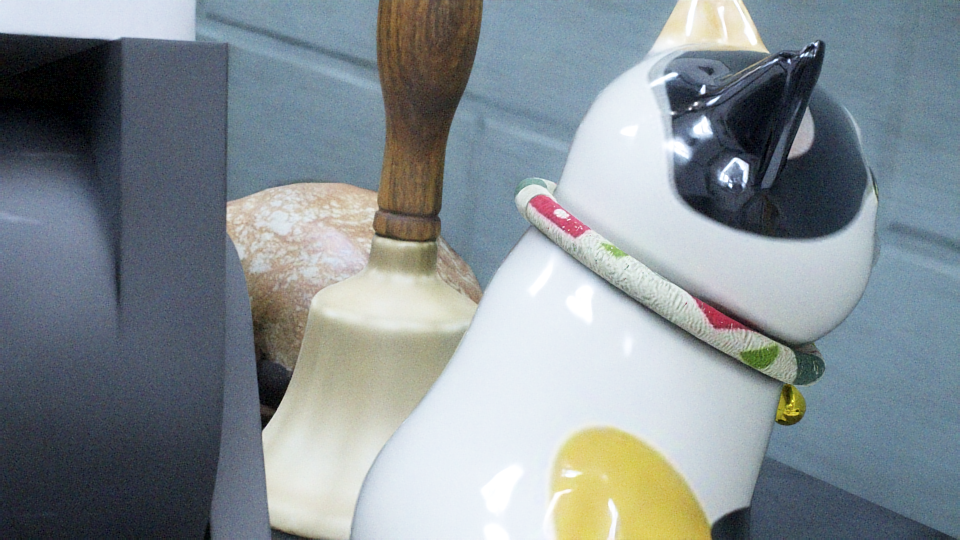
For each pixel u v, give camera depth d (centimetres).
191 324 29.9
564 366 54.7
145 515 30.1
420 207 68.6
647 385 54.4
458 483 54.9
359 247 77.0
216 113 30.1
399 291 68.5
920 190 85.0
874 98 86.7
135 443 29.7
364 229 77.6
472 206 105.4
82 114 31.1
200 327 29.9
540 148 101.6
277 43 117.4
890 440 86.4
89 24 29.9
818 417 89.1
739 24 58.0
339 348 68.1
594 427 54.4
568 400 54.5
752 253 54.0
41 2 29.7
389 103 68.4
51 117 31.2
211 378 30.0
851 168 55.2
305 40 115.5
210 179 30.0
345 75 112.9
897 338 86.0
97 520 29.9
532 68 101.9
